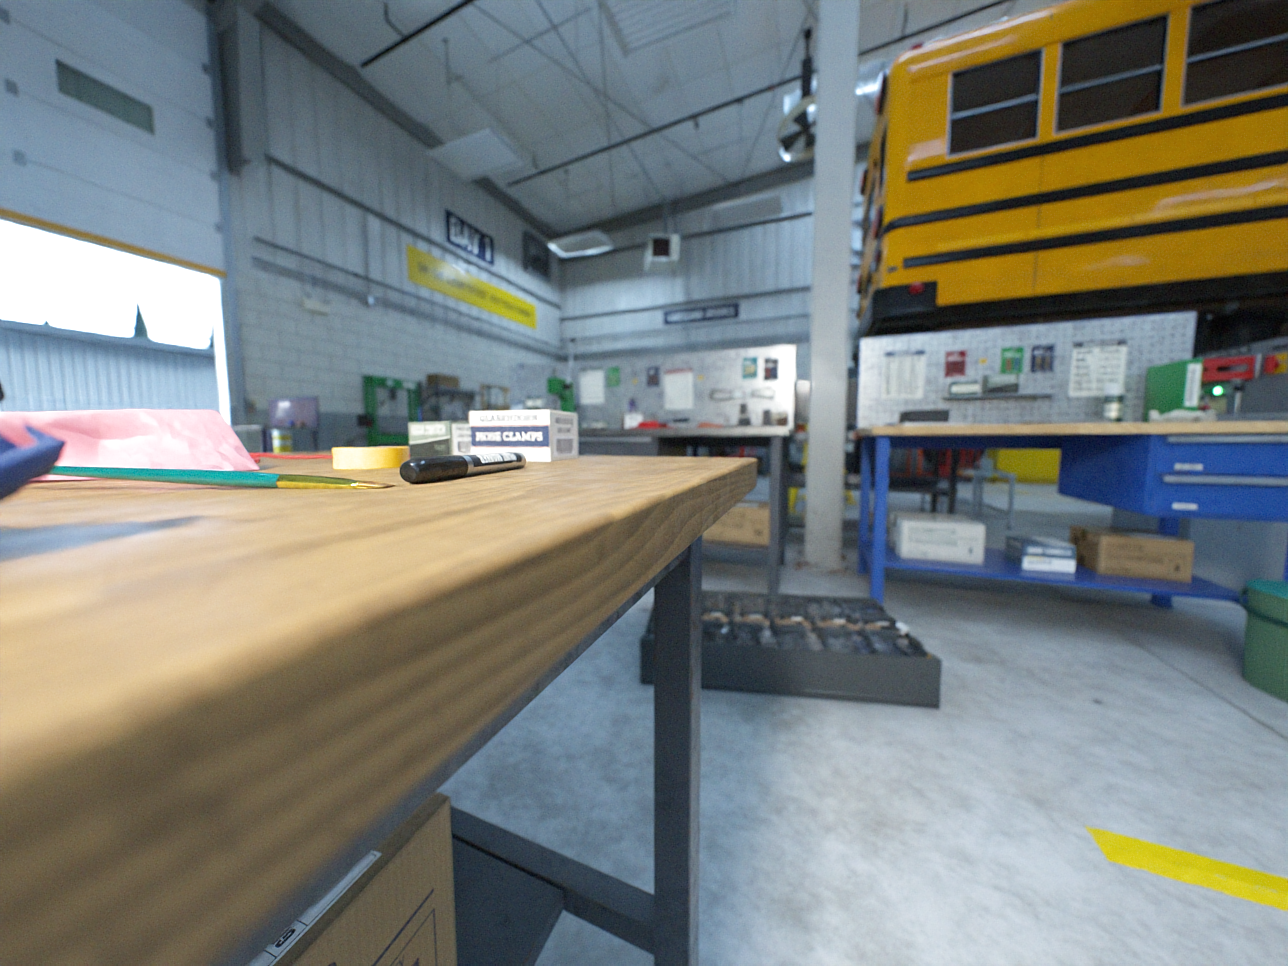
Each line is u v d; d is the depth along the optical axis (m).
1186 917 0.733
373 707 0.070
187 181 4.555
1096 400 2.156
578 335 11.256
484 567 0.094
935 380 2.412
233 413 5.026
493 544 0.108
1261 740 1.158
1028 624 1.878
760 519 2.406
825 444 2.594
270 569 0.087
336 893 0.371
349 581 0.080
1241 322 4.156
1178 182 2.957
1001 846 0.860
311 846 0.061
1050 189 3.216
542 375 3.428
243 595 0.073
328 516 0.147
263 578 0.082
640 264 10.468
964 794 0.986
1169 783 1.016
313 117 5.753
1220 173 2.876
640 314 10.565
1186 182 2.942
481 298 8.694
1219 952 0.683
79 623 0.062
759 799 0.973
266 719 0.056
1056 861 0.830
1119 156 3.061
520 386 3.519
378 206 6.635
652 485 0.240
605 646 1.688
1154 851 0.849
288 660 0.058
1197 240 2.943
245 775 0.054
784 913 0.740
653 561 0.194
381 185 6.649
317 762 0.062
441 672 0.083
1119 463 1.744
